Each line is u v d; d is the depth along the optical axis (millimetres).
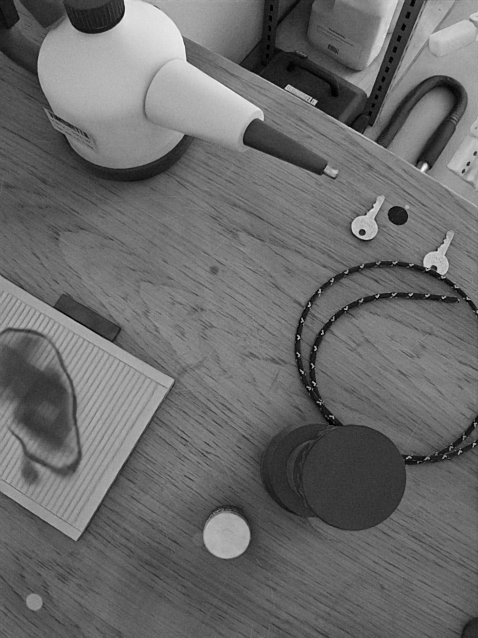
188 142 507
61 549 438
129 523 444
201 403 466
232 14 1213
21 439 447
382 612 431
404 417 466
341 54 1401
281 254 495
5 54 501
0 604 426
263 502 449
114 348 465
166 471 454
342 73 1431
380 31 1300
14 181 507
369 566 439
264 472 423
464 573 438
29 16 550
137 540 441
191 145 517
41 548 438
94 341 466
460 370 475
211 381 470
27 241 494
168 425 462
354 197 508
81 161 493
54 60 397
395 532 445
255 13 1313
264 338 479
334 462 272
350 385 471
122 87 396
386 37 1462
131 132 435
